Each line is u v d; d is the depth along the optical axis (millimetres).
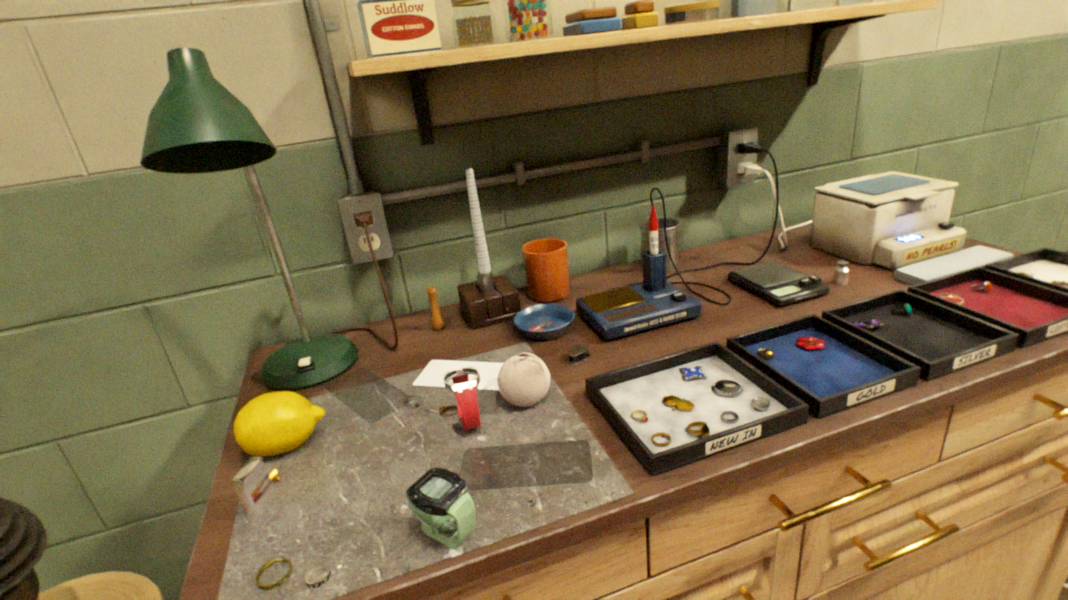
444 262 1018
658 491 557
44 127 761
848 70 1151
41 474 923
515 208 1025
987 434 742
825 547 713
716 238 1197
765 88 1103
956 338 741
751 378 698
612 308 875
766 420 602
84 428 919
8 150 757
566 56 955
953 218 1416
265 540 551
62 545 978
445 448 653
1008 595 961
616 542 579
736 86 1081
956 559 859
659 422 647
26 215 790
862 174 1265
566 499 559
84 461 938
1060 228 1576
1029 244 1556
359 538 541
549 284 980
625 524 552
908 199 971
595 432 652
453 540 523
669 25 898
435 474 526
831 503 613
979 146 1354
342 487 610
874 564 688
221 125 518
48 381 876
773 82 1104
